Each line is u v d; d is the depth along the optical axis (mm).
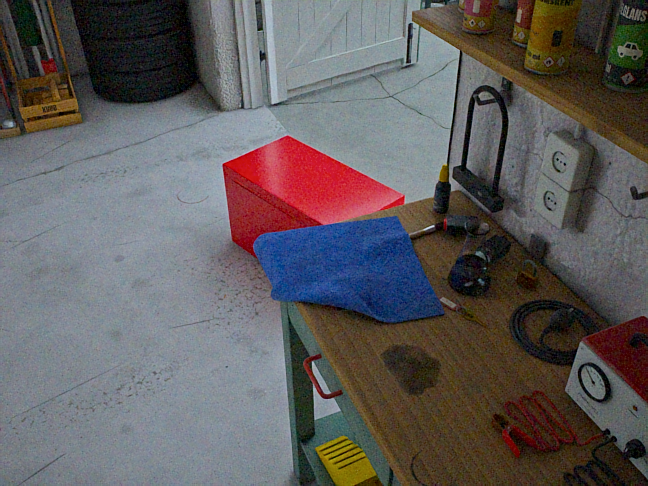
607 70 937
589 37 1073
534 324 1194
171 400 2125
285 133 3589
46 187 3175
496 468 957
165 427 2039
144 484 1881
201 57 3972
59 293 2552
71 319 2434
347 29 3895
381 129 3611
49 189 3161
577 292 1264
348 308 1207
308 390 1640
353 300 1207
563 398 1058
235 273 2635
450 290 1272
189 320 2422
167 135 3589
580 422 1020
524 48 1069
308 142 3504
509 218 1413
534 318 1207
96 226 2909
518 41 1074
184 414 2079
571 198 1167
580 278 1246
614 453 975
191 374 2212
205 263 2689
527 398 1057
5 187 3181
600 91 932
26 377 2210
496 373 1102
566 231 1247
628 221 1095
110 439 2006
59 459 1952
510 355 1134
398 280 1291
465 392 1071
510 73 1007
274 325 2394
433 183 3158
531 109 1254
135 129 3650
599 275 1194
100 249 2774
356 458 1597
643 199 1054
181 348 2309
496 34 1122
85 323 2416
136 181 3209
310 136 3558
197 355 2281
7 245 2805
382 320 1196
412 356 1136
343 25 3864
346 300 1209
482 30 1118
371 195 2379
